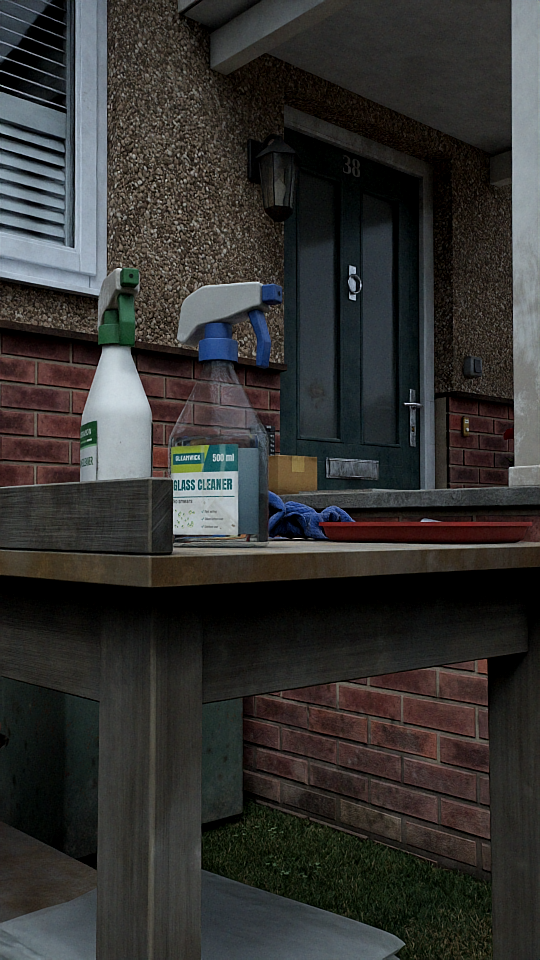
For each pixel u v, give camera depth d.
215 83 3.160
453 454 3.993
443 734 2.257
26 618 0.778
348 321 3.747
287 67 3.387
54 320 2.721
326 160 3.694
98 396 0.853
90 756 2.239
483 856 2.159
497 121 3.883
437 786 2.260
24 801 2.342
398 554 0.756
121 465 0.835
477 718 2.186
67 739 2.208
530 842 0.959
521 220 2.208
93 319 2.808
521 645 0.956
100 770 0.679
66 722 2.211
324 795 2.546
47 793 2.259
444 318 4.026
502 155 4.154
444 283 4.032
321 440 3.617
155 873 0.631
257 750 2.749
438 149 3.963
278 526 1.097
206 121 3.128
